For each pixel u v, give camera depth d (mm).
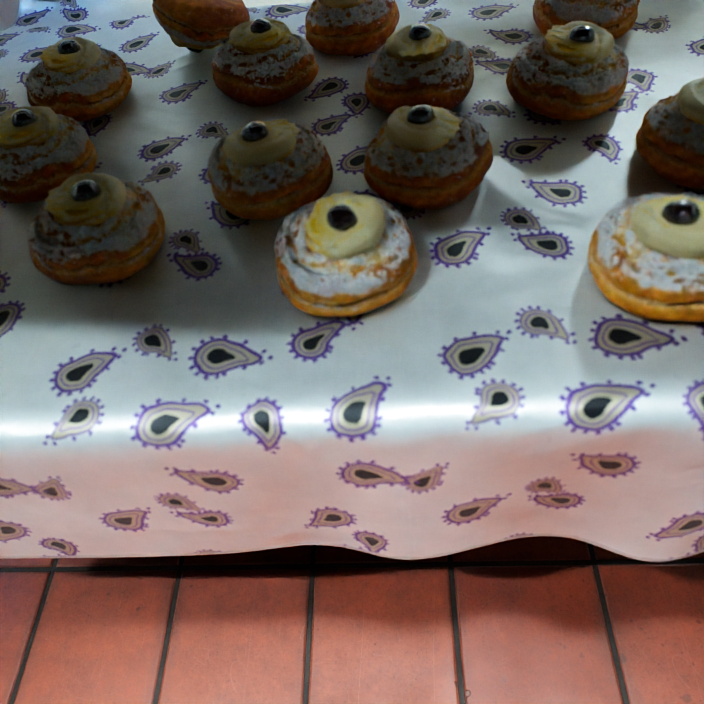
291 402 351
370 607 691
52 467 378
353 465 368
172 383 372
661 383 335
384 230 380
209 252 443
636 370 343
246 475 383
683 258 339
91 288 432
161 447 359
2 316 424
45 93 553
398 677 645
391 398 347
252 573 728
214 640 686
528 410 335
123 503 416
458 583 697
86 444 360
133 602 721
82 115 560
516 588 688
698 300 341
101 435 358
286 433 348
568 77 476
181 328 400
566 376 346
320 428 346
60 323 414
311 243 373
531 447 348
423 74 499
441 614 679
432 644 661
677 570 682
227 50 551
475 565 710
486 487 387
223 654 676
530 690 626
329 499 410
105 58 572
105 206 412
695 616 652
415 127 427
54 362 393
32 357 398
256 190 433
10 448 365
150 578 737
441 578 703
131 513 428
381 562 723
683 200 344
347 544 471
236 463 370
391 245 380
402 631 672
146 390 370
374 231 366
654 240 342
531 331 370
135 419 357
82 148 497
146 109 577
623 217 372
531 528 454
